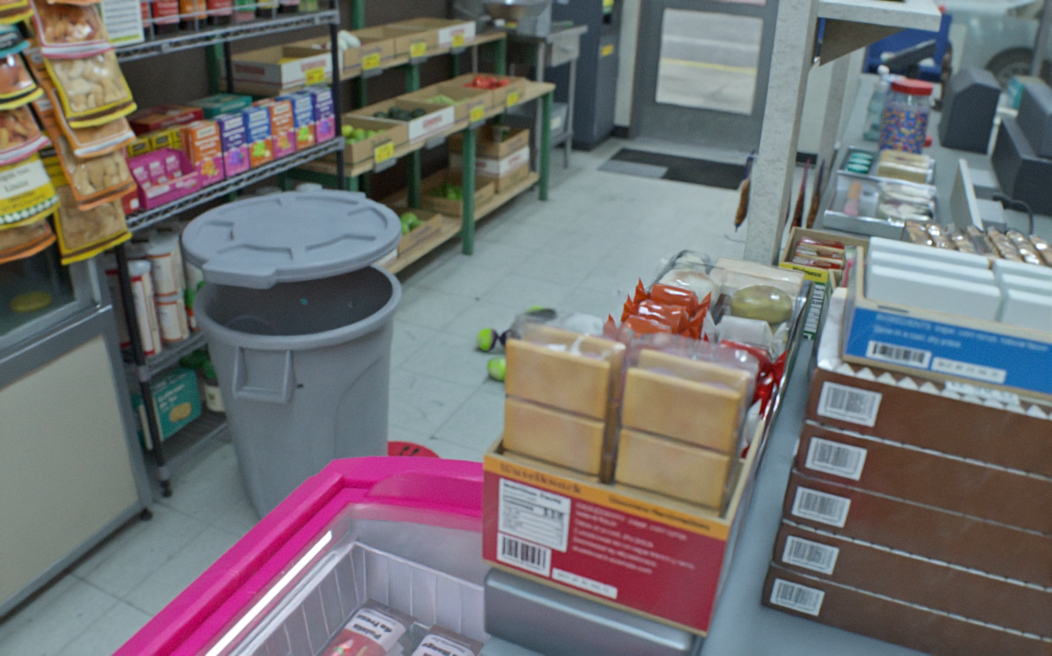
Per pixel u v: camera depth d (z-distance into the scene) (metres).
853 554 0.507
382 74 3.831
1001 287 0.466
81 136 1.534
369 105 3.789
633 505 0.453
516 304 3.296
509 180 4.158
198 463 2.291
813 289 0.864
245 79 2.785
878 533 0.495
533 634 0.508
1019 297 0.441
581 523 0.474
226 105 2.311
